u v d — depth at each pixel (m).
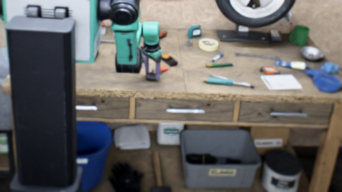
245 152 2.272
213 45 2.149
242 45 2.170
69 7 1.139
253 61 2.011
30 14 1.120
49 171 1.198
